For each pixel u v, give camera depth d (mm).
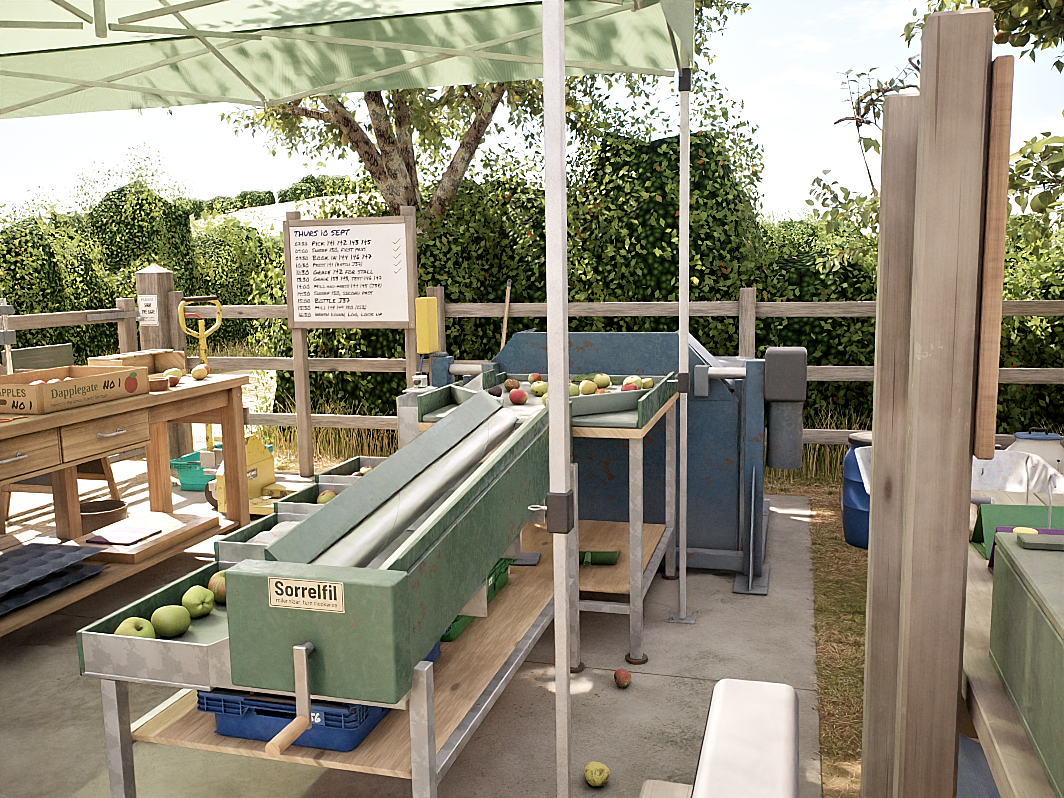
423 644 1936
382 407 6954
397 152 6760
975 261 1187
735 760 663
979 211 1178
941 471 1233
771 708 739
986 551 1817
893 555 1849
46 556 3714
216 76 3936
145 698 3077
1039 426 6044
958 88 1165
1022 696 1168
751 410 4029
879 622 1875
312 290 6094
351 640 1780
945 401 1220
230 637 1855
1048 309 5173
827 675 3145
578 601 3210
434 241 6897
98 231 13478
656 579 4142
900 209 1758
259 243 16330
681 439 3572
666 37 3425
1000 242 1167
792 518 5081
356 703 1914
